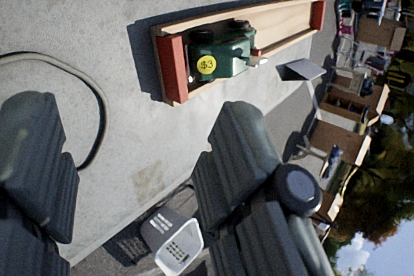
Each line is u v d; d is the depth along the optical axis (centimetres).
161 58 23.5
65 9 15.9
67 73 18.1
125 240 143.6
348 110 398.9
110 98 22.3
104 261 135.0
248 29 29.4
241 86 40.2
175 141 32.4
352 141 423.2
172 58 22.2
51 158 5.2
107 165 25.0
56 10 15.4
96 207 25.8
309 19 51.5
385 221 2515.9
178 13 24.4
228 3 29.7
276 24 40.0
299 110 331.5
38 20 14.7
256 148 5.9
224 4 29.2
